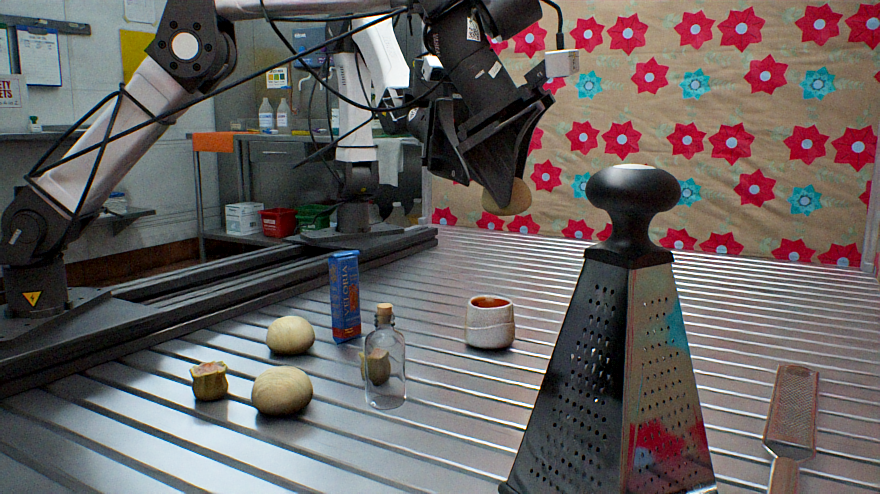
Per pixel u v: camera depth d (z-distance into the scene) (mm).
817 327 847
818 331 831
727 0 1225
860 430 564
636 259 390
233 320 872
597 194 394
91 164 664
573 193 1449
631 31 1324
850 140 1165
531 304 948
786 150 1221
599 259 410
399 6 693
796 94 1196
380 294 995
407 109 950
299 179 4233
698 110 1287
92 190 668
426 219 1625
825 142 1186
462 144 663
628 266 390
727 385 663
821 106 1179
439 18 682
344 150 1150
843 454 525
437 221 1641
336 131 3636
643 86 1332
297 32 3871
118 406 604
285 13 661
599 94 1381
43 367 652
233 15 653
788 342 790
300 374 598
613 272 402
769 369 706
